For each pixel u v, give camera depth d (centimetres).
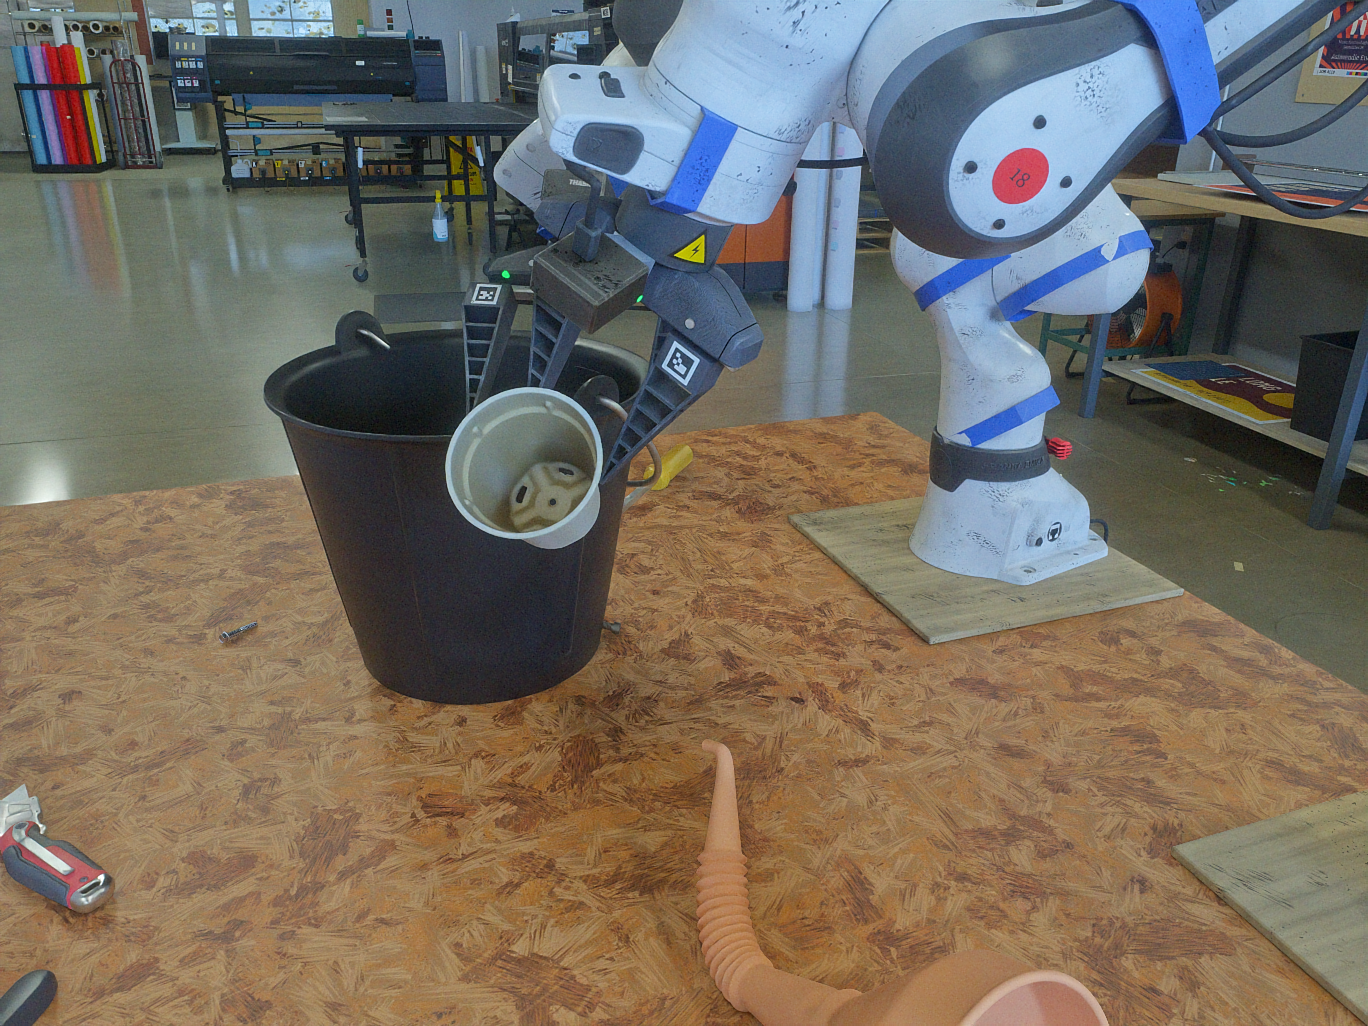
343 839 75.9
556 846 75.6
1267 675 98.1
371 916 69.2
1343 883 72.1
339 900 70.5
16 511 128.7
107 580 112.4
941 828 77.9
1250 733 89.6
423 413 105.4
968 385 108.9
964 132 41.8
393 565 84.4
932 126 42.3
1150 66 41.8
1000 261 102.7
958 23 43.5
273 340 513.6
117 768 83.1
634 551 120.8
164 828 76.7
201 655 98.7
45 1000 61.8
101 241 769.4
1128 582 113.4
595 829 77.3
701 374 57.9
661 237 54.3
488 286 74.5
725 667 98.1
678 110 49.5
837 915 69.9
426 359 104.5
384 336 102.1
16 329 526.4
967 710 92.1
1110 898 71.6
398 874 72.8
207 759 84.3
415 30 1178.6
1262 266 411.1
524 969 65.4
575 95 50.0
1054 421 414.7
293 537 123.0
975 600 109.1
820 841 76.5
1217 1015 62.9
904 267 110.0
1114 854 75.6
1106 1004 63.6
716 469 145.2
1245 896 70.8
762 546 122.5
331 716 90.0
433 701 91.9
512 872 73.1
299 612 106.6
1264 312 412.6
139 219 871.0
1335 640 259.5
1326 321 386.8
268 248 752.1
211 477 348.0
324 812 78.6
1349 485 355.8
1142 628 106.0
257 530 124.6
